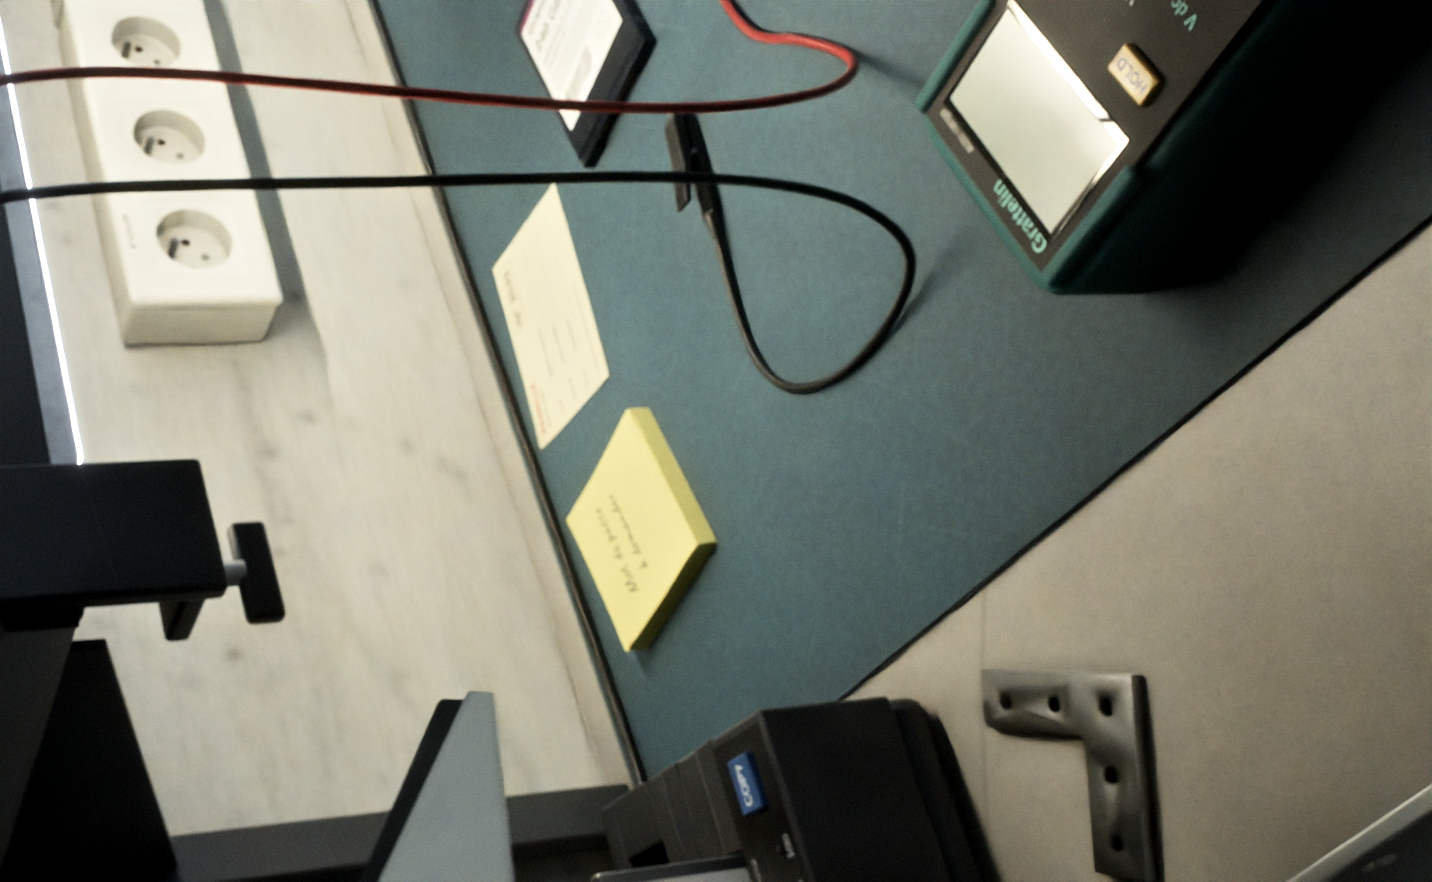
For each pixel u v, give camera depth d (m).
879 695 0.587
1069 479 0.496
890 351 0.567
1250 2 0.386
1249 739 0.445
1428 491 0.394
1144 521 0.473
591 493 0.749
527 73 0.801
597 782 0.780
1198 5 0.400
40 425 0.476
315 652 0.779
